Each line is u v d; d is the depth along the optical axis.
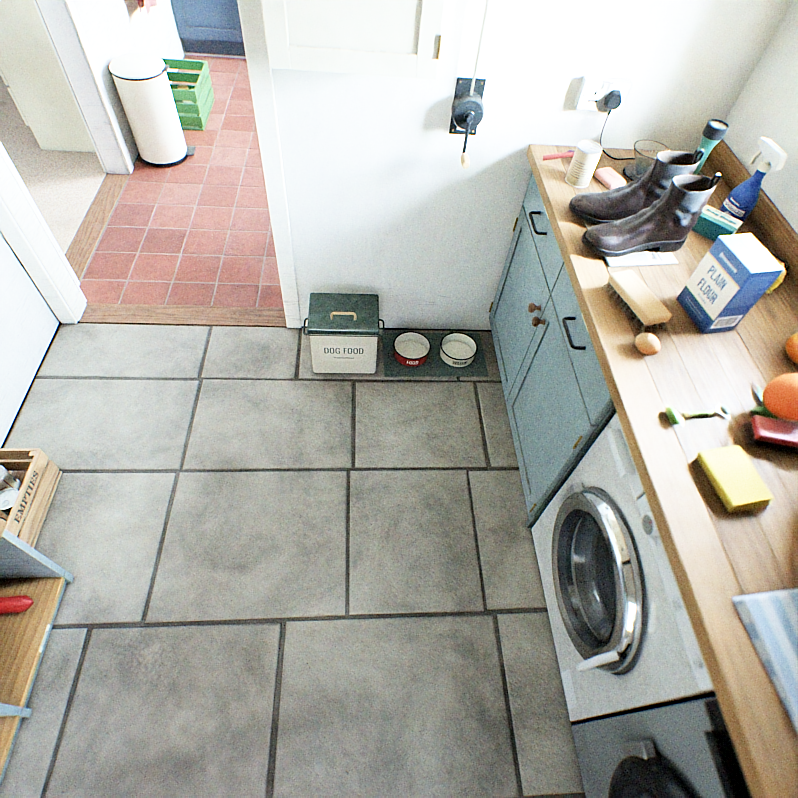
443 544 1.818
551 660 1.625
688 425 1.079
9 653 1.457
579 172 1.545
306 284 2.166
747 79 1.593
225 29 3.716
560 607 1.468
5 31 2.529
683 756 0.990
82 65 2.483
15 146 3.002
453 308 2.326
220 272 2.530
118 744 1.408
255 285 2.497
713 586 0.880
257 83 1.515
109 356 2.175
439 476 1.974
